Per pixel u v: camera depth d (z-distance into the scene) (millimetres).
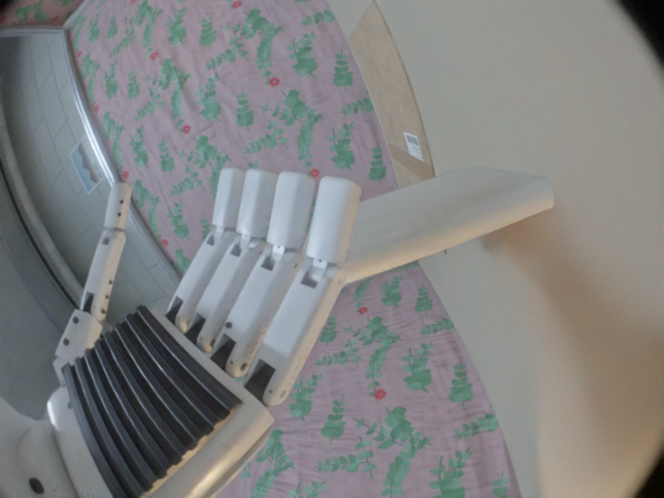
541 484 145
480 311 387
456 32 152
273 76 580
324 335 757
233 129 656
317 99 618
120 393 63
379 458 400
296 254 101
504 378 313
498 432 328
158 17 427
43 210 1004
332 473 404
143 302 1387
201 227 816
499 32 103
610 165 68
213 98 603
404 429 434
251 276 101
